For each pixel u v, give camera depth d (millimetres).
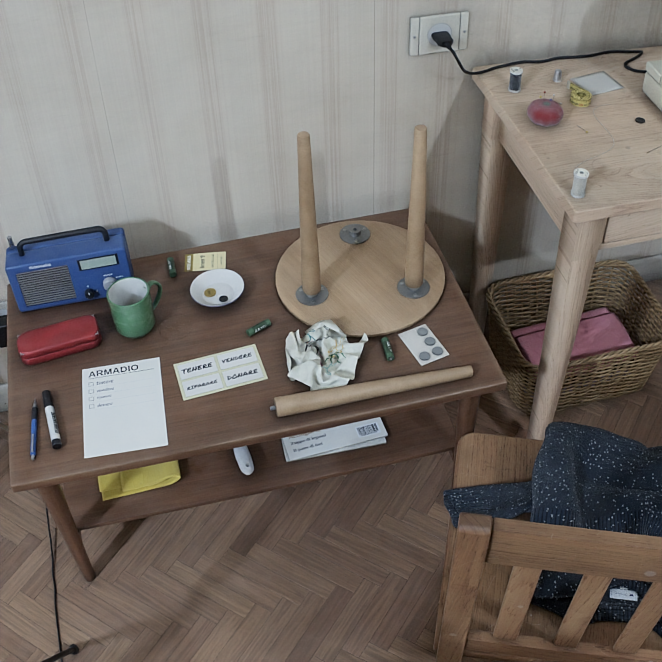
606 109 1726
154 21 1611
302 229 1688
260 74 1747
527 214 2190
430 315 1800
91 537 1950
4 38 1553
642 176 1577
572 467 1417
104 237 1776
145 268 1912
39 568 1896
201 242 2003
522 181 2111
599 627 1302
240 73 1735
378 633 1789
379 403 1652
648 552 907
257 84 1762
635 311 2389
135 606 1835
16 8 1520
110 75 1665
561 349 1807
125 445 1596
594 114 1713
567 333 1775
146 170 1835
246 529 1962
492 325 2190
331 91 1815
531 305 2262
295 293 1824
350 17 1707
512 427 2136
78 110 1698
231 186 1918
